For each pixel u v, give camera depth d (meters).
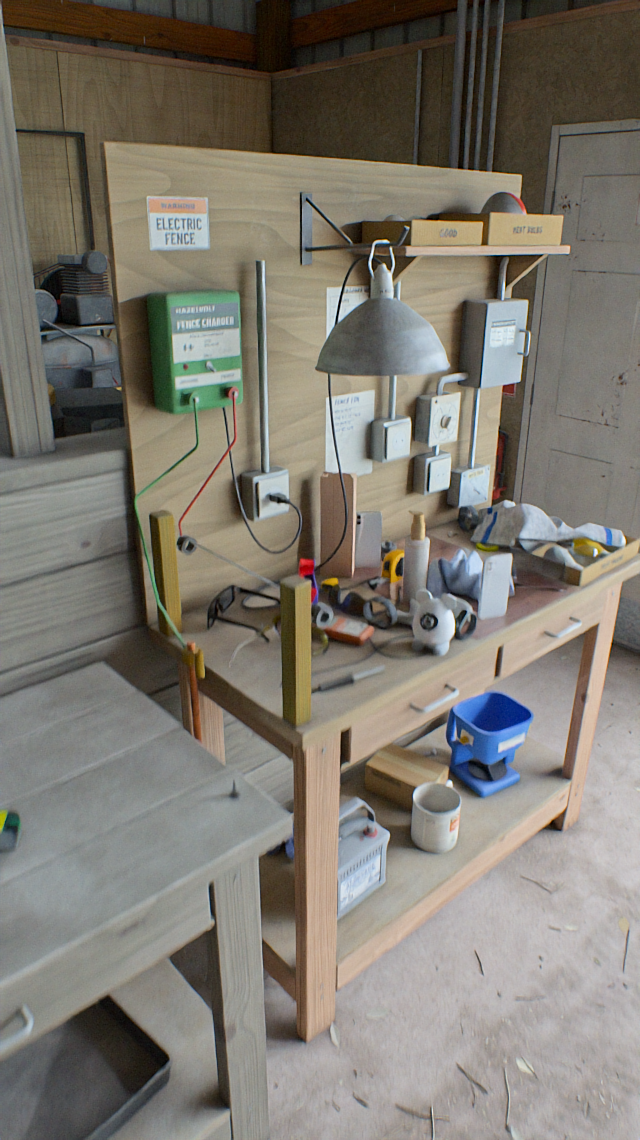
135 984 1.645
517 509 2.103
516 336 2.082
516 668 1.826
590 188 2.971
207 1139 1.384
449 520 2.272
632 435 3.121
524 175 3.170
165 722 1.411
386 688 1.447
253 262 1.560
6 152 1.285
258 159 1.494
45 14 3.439
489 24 3.304
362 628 1.612
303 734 1.316
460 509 2.192
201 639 1.614
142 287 1.420
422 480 2.077
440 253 1.666
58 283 3.556
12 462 1.433
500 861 2.246
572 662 3.288
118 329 1.421
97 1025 1.552
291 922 1.801
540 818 2.204
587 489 3.339
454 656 1.557
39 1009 1.001
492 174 1.940
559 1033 1.754
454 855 2.000
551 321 3.258
